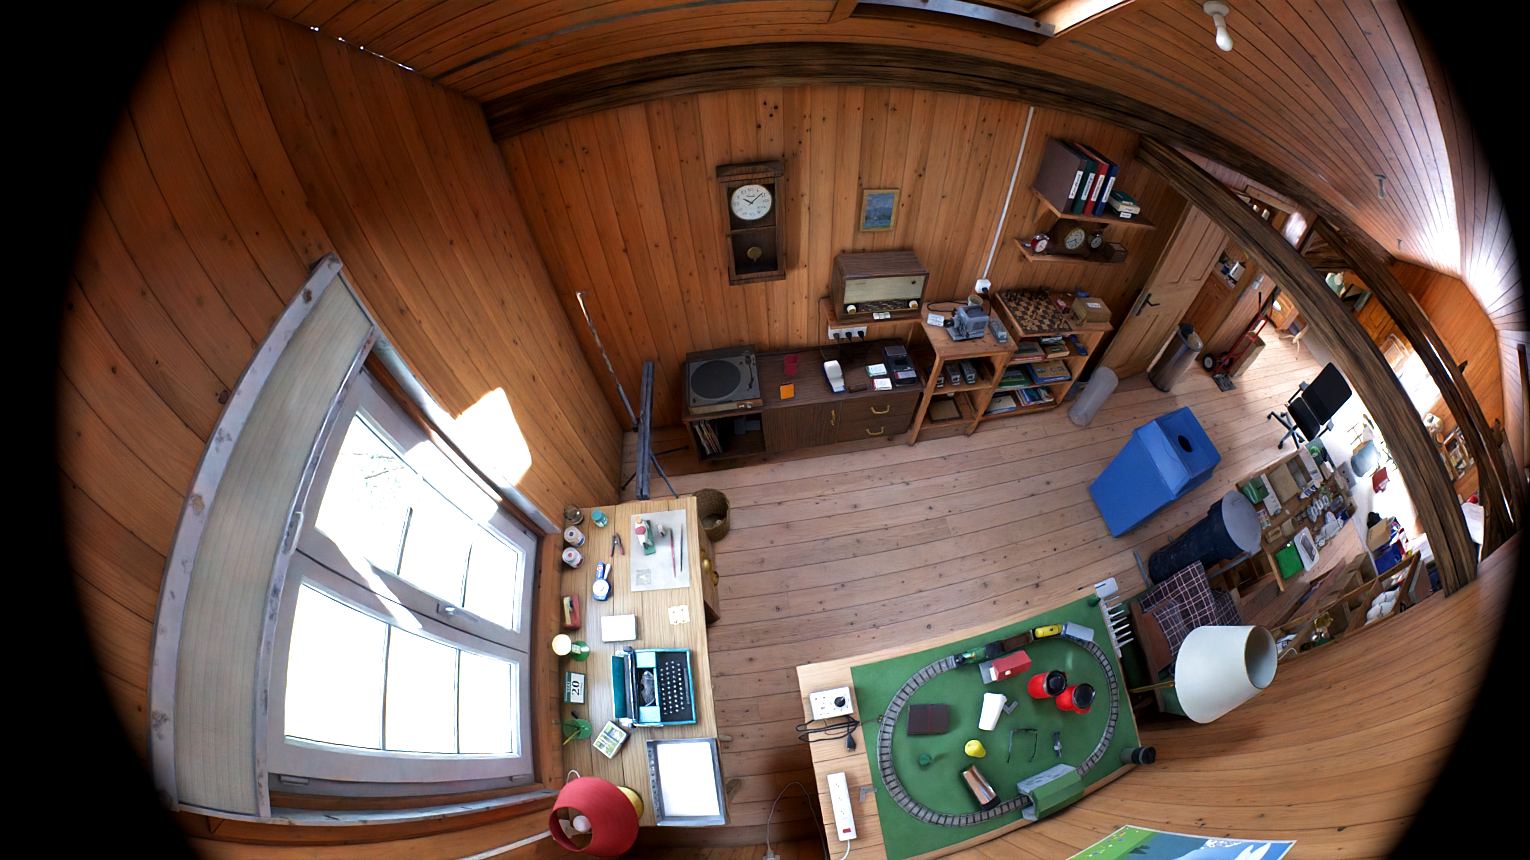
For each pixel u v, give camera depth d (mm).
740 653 2214
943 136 1706
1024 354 2562
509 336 1555
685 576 1746
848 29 1190
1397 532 1691
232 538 287
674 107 1464
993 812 1137
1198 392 3297
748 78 1384
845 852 1097
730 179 1649
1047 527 2601
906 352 2591
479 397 1306
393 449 862
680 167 1687
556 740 1268
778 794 1742
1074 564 2432
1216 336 3265
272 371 417
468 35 719
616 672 1392
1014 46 1184
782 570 2506
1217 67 811
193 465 246
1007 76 1426
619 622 1590
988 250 2272
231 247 310
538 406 1780
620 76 1275
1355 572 1311
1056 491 2756
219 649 195
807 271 2255
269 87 273
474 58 853
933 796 1213
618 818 905
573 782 996
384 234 794
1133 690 1331
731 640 2258
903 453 2971
